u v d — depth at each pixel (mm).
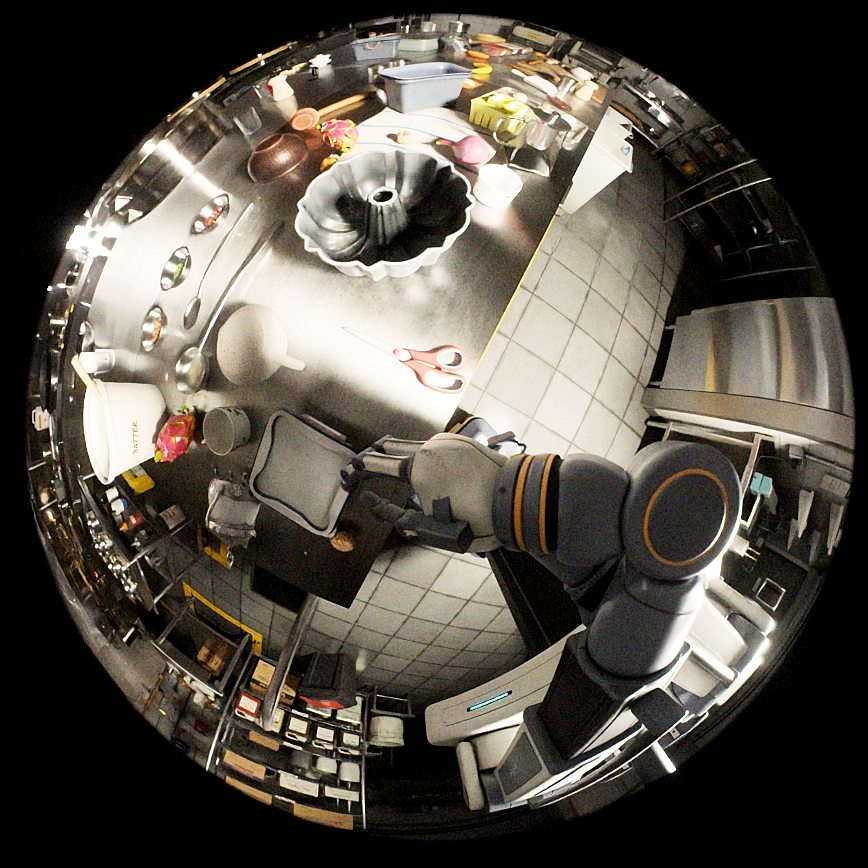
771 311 352
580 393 1274
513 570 719
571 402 1276
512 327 1181
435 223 343
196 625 1060
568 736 62
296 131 249
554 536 110
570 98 254
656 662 55
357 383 385
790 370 278
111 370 272
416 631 1440
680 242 1179
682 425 1128
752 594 914
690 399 935
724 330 725
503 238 367
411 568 1338
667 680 53
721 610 115
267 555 415
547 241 1117
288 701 1007
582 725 60
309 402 381
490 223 360
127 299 254
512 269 379
